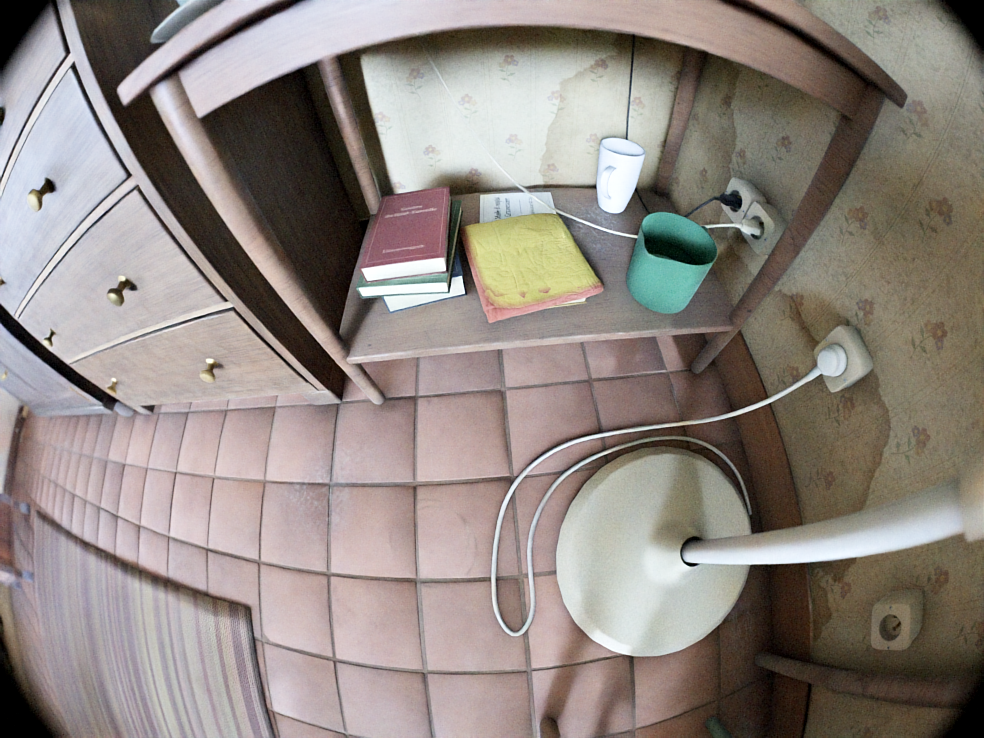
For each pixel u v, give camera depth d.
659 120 0.547
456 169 0.659
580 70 0.463
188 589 0.411
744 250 0.483
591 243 0.560
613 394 0.603
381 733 0.312
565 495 0.521
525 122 0.568
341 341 0.446
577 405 0.597
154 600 0.372
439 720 0.334
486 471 0.548
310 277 0.518
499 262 0.509
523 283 0.485
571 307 0.491
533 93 0.511
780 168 0.336
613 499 0.479
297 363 0.476
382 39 0.138
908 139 0.099
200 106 0.132
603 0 0.119
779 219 0.362
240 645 0.365
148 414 0.627
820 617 0.253
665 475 0.489
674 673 0.348
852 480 0.265
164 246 0.230
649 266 0.426
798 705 0.195
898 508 0.087
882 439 0.220
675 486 0.475
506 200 0.630
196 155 0.160
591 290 0.474
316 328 0.392
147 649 0.292
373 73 0.437
